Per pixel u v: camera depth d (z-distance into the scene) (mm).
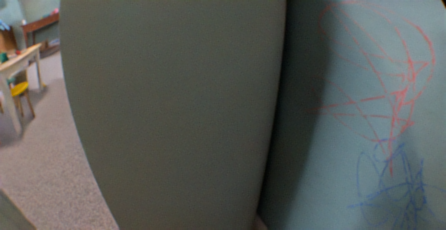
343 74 287
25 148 1017
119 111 311
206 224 528
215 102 369
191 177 429
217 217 530
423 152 166
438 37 132
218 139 409
